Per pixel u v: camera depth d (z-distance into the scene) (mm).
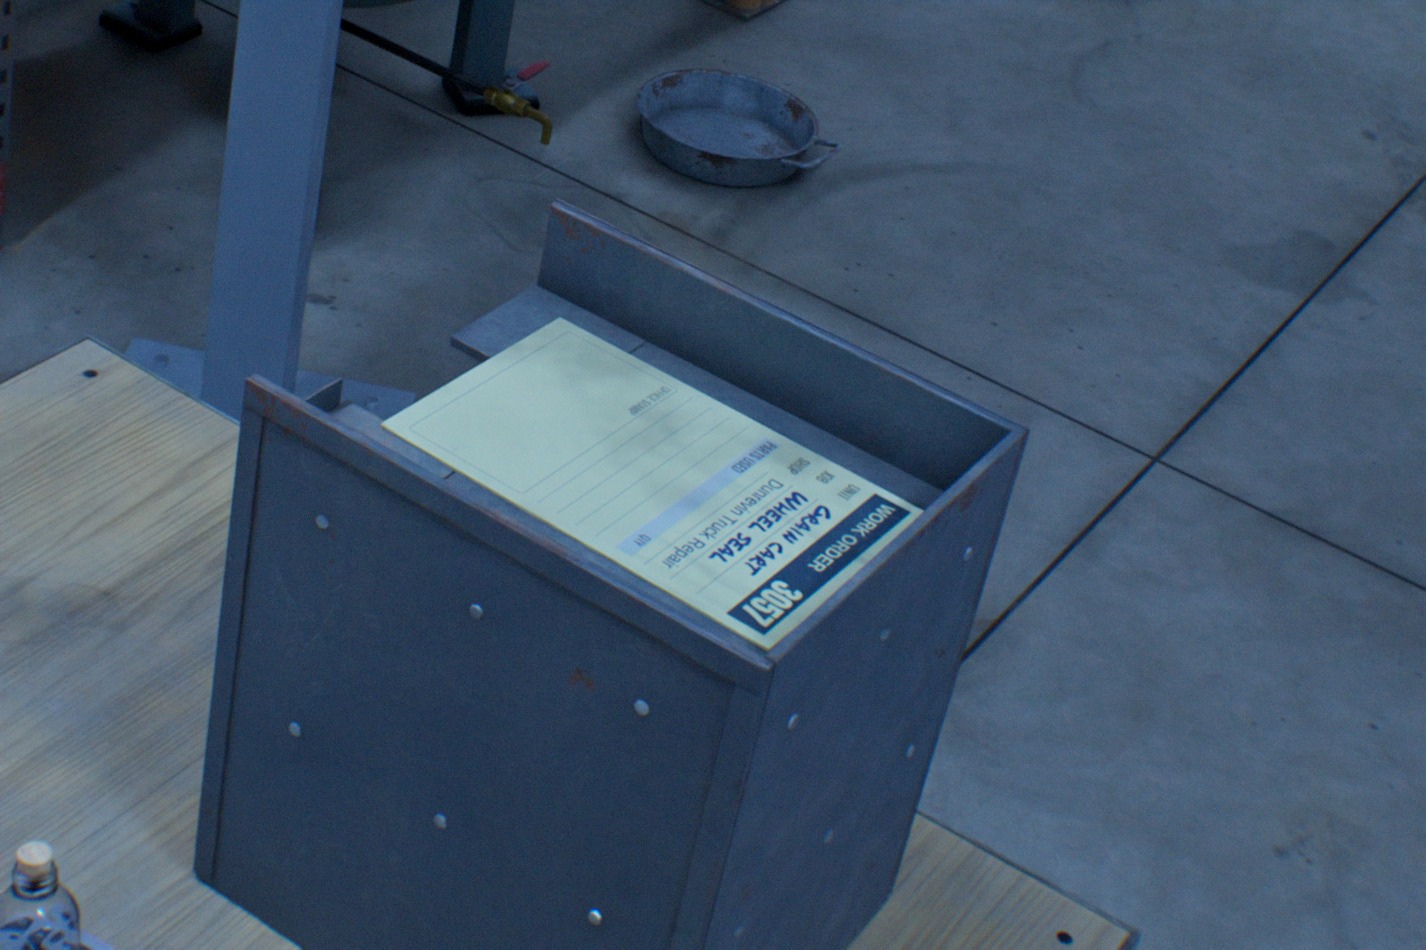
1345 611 3253
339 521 1119
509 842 1124
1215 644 3151
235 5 4263
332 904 1210
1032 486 3393
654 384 1252
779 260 3810
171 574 1468
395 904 1183
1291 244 4109
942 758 2888
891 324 3700
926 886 1341
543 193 3874
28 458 1541
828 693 1085
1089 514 3357
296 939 1235
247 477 1142
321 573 1137
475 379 1231
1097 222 4070
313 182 2981
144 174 3739
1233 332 3832
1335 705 3079
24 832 1273
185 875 1266
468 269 3651
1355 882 2806
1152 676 3077
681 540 1145
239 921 1245
